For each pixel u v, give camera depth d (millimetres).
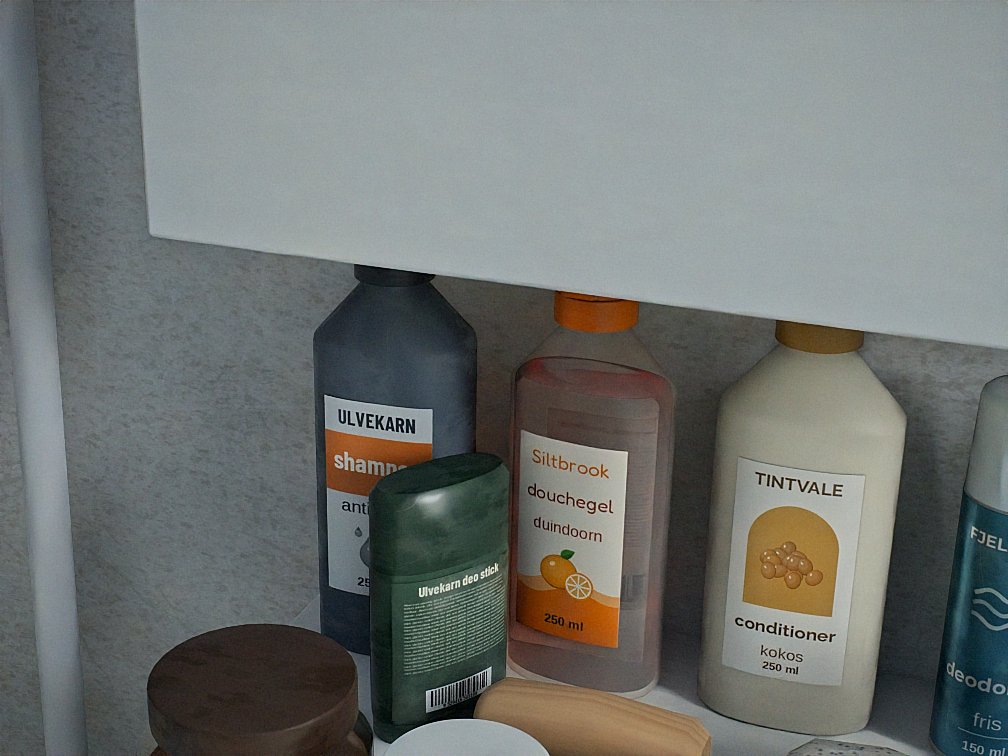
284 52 526
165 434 798
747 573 640
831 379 607
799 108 474
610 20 485
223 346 768
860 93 467
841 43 464
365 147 528
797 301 495
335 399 667
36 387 759
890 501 622
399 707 636
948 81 457
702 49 478
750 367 679
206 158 550
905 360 655
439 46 507
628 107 492
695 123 487
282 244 551
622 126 495
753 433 620
